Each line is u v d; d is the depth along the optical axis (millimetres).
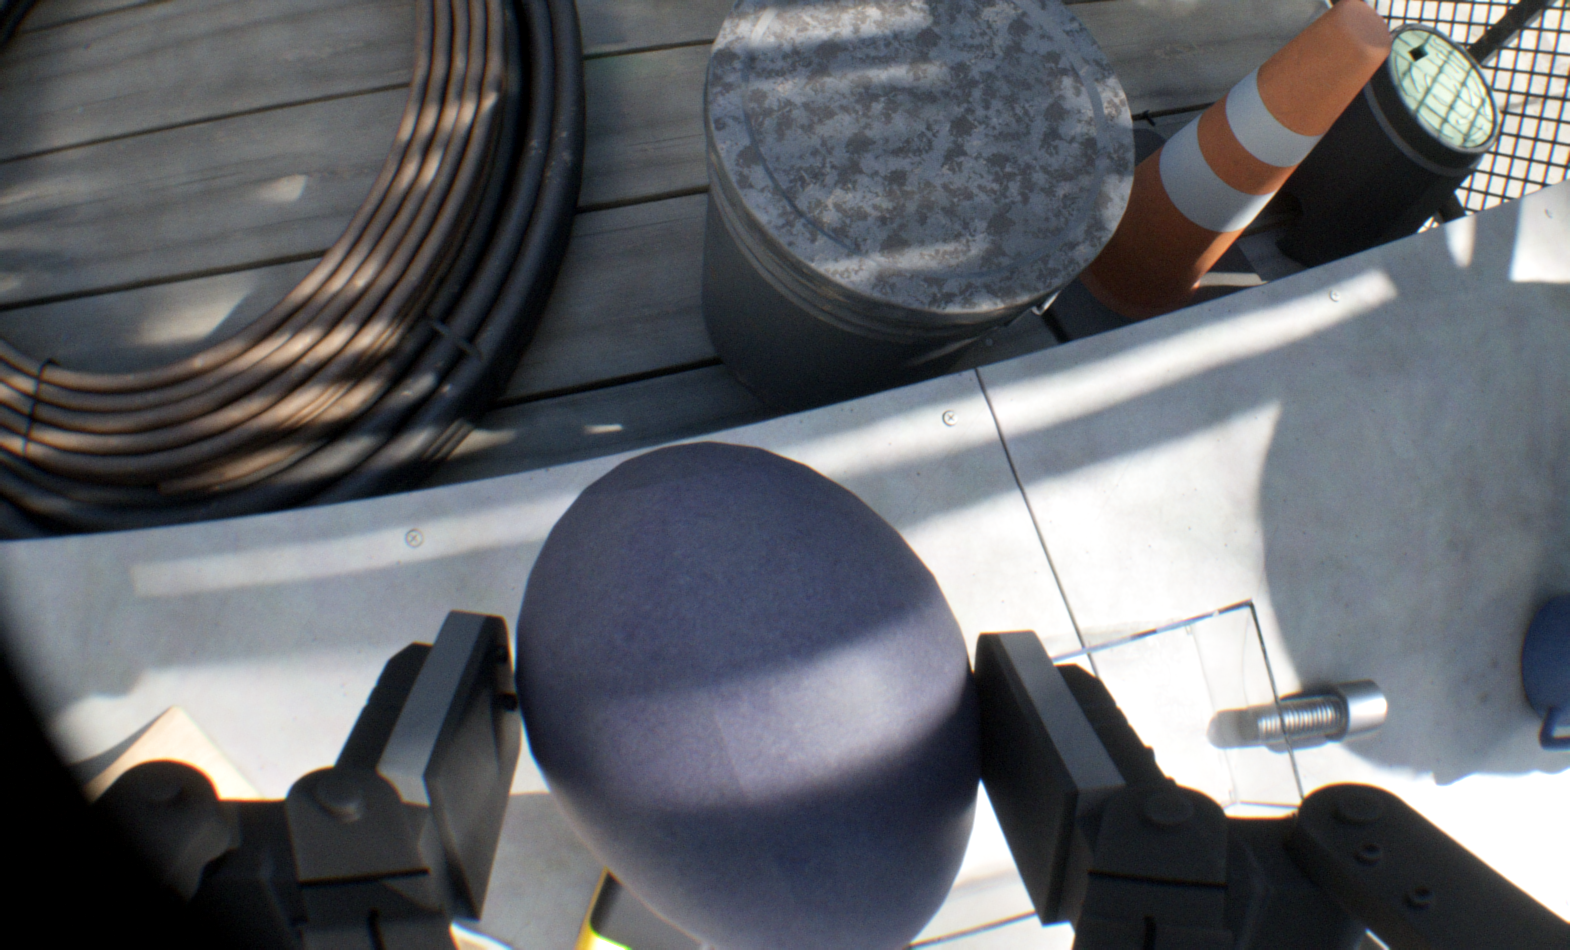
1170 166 960
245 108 851
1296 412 497
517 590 331
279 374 636
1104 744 98
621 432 857
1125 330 488
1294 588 445
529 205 845
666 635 89
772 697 88
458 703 81
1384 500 487
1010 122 718
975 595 396
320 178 853
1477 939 56
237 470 604
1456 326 567
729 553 97
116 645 239
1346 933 71
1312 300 538
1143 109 1271
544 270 829
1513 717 440
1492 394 550
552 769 88
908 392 434
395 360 726
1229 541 447
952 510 413
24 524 487
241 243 785
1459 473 512
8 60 728
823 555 102
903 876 91
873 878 88
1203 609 425
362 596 303
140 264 723
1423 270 580
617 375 882
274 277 786
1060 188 704
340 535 311
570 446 832
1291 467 479
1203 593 429
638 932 225
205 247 765
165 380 582
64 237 689
